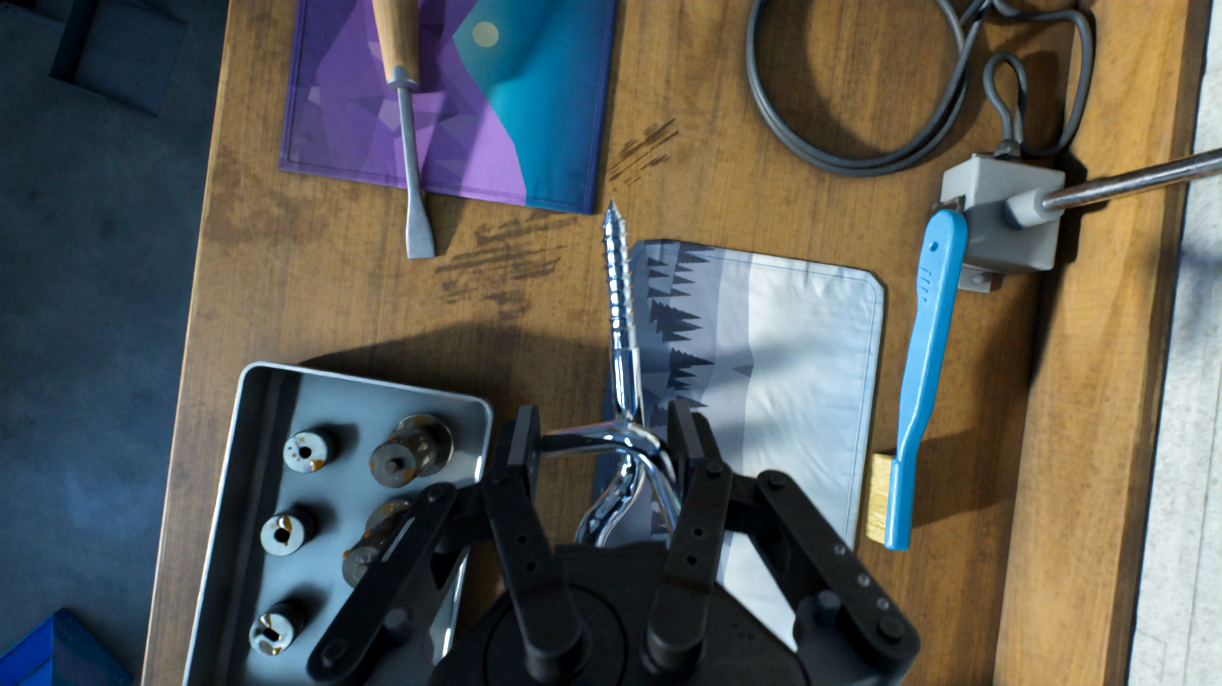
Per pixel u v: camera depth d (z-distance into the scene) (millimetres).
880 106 404
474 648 108
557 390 379
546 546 124
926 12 407
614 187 382
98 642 1171
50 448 1157
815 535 131
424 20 364
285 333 359
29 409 1152
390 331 366
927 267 367
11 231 1144
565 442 187
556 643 100
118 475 1172
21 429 1150
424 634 117
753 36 378
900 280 407
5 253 1143
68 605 1165
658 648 100
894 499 380
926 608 413
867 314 403
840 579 119
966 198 380
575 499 382
